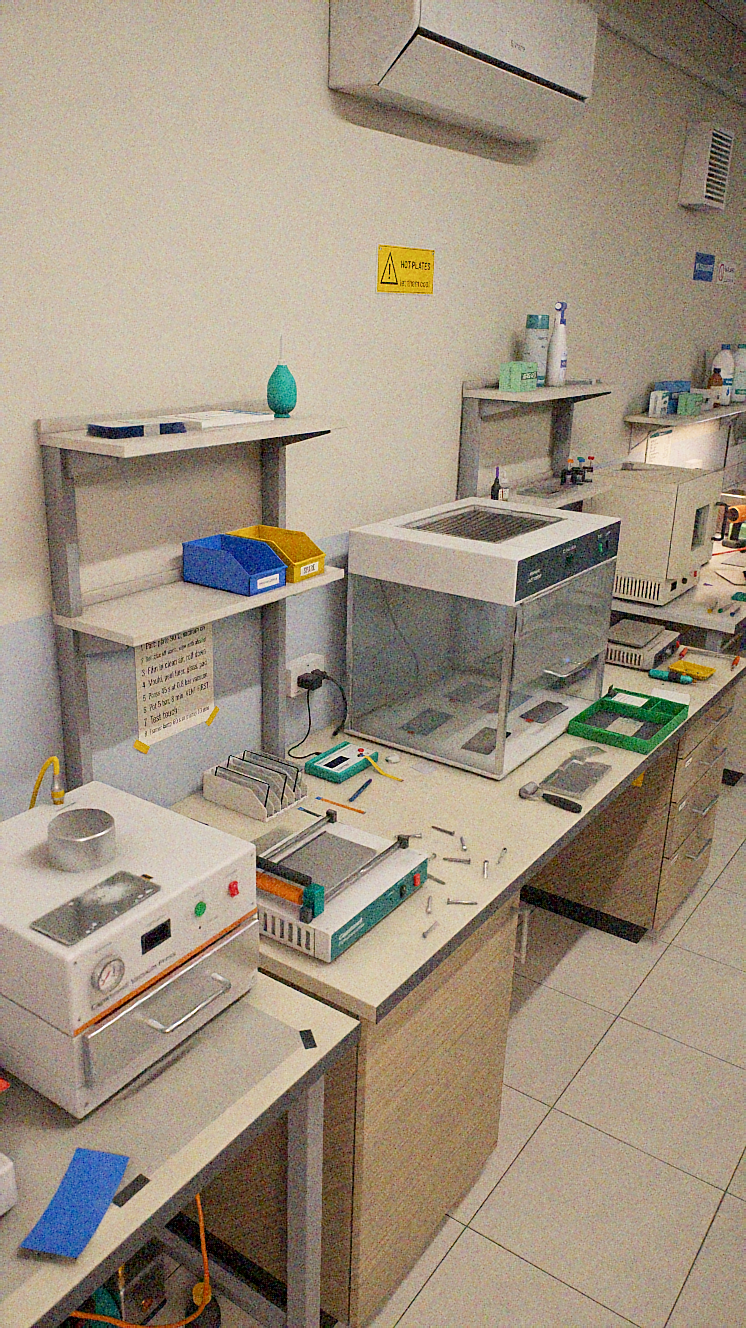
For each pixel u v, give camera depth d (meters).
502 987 2.007
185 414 1.808
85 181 1.615
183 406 1.877
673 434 4.153
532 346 2.773
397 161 2.265
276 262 2.014
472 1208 2.117
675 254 3.751
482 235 2.623
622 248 3.353
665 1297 1.940
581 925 3.096
